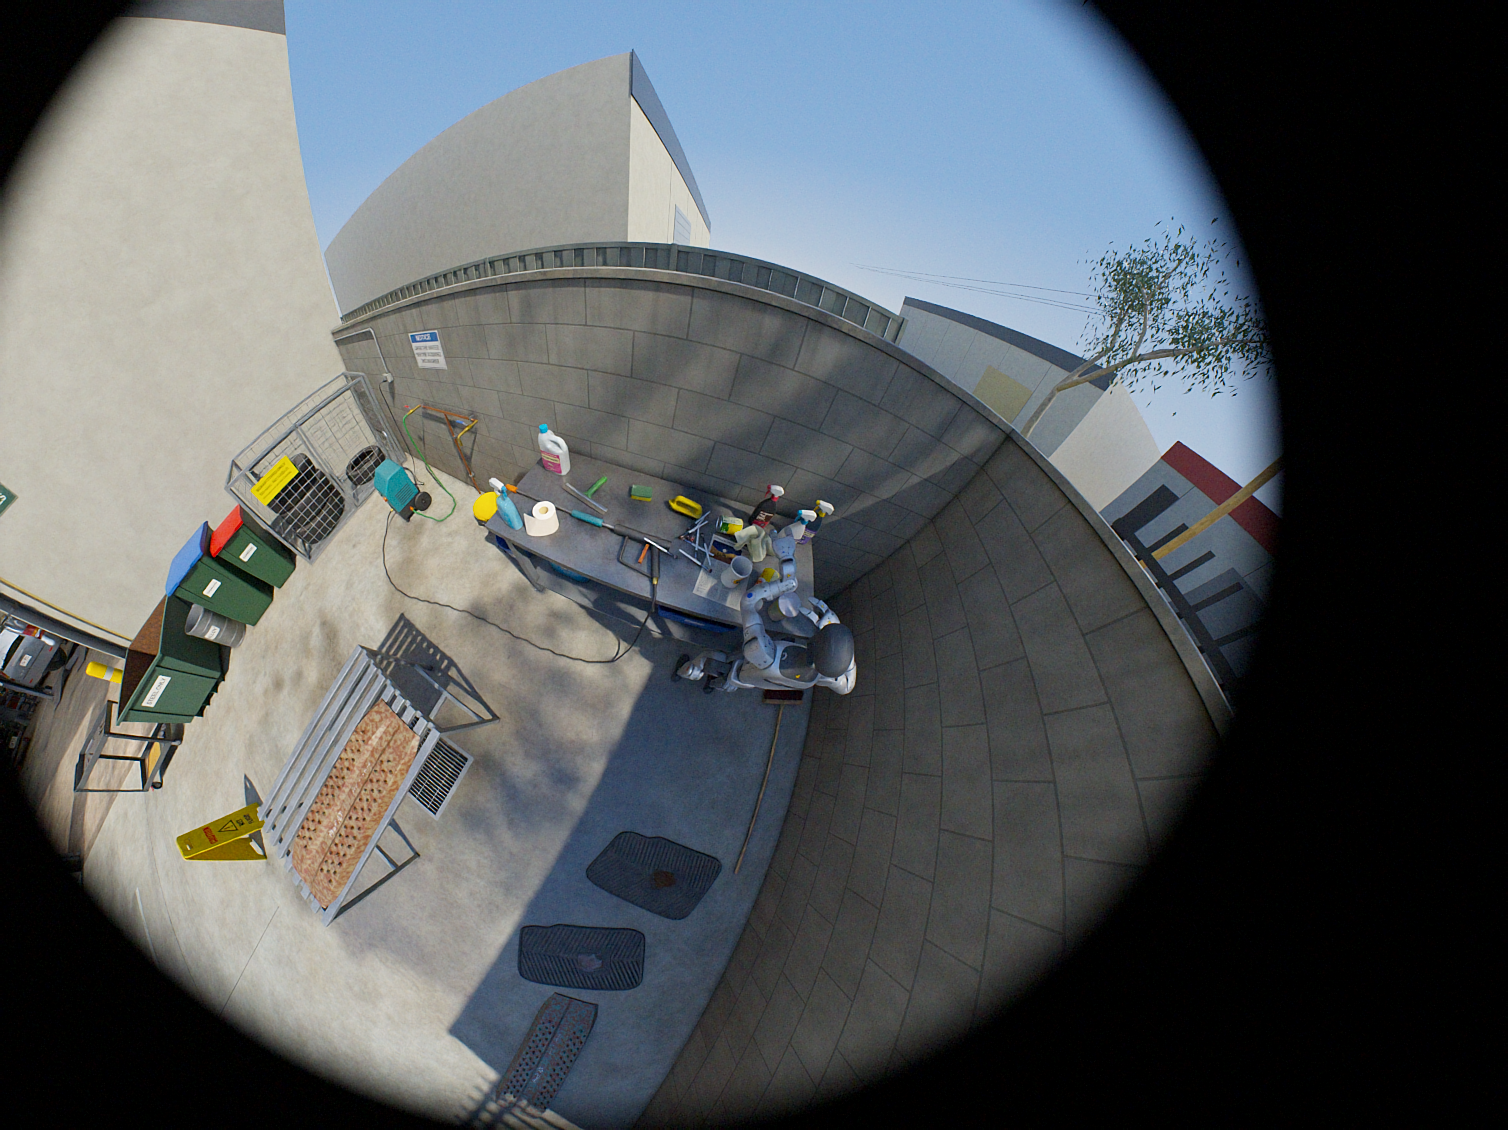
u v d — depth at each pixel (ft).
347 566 5.332
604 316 2.922
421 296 3.515
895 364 1.659
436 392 5.389
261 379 3.671
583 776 2.737
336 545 5.754
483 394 4.761
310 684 2.517
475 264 8.201
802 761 2.329
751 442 3.268
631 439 4.109
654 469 4.338
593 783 2.630
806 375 2.358
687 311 2.513
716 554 3.322
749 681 1.996
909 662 1.674
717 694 3.921
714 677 4.096
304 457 5.150
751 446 3.307
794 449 3.020
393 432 8.586
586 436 4.448
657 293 2.495
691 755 2.997
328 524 5.851
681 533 3.580
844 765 1.498
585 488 4.161
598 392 3.754
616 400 3.730
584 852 1.459
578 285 2.731
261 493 3.221
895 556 2.992
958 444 1.526
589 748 3.197
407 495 6.487
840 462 2.768
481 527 6.919
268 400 4.162
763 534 3.276
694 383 3.085
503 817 1.853
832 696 2.869
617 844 1.604
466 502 7.535
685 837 1.634
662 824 1.908
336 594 4.599
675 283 2.319
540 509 3.444
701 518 3.707
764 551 3.191
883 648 2.350
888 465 2.364
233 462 2.941
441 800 1.833
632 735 3.412
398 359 5.165
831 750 1.961
